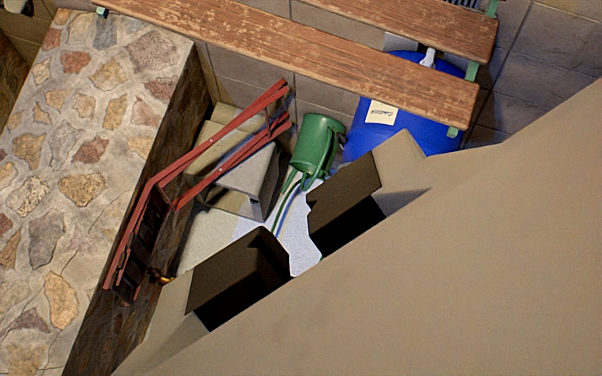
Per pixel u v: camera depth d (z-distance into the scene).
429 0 1.108
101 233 3.384
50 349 3.242
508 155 0.067
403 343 0.053
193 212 4.575
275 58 1.076
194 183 4.215
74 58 3.629
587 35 2.664
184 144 4.005
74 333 3.281
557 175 0.060
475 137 3.668
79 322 3.295
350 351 0.056
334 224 0.106
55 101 3.569
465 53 1.094
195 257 4.505
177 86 3.612
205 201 4.538
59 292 3.291
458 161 0.096
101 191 3.416
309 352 0.059
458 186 0.067
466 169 0.071
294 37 1.087
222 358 0.066
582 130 0.063
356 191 0.109
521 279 0.052
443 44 1.094
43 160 3.469
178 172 3.581
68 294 3.300
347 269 0.066
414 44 2.706
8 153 3.546
